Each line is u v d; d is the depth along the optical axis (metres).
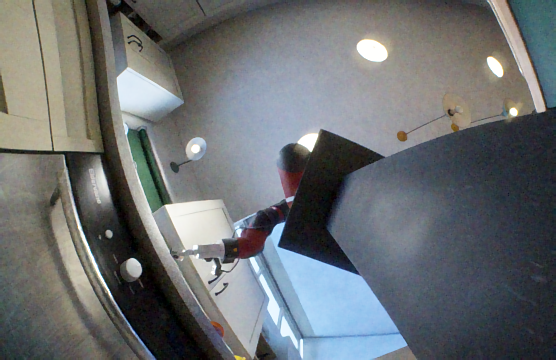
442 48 1.131
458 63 1.196
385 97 1.531
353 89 1.511
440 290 0.063
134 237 0.326
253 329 1.307
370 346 2.961
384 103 1.559
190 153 1.374
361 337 3.224
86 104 0.162
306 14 1.062
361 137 1.710
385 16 1.009
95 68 0.144
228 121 1.613
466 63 1.167
